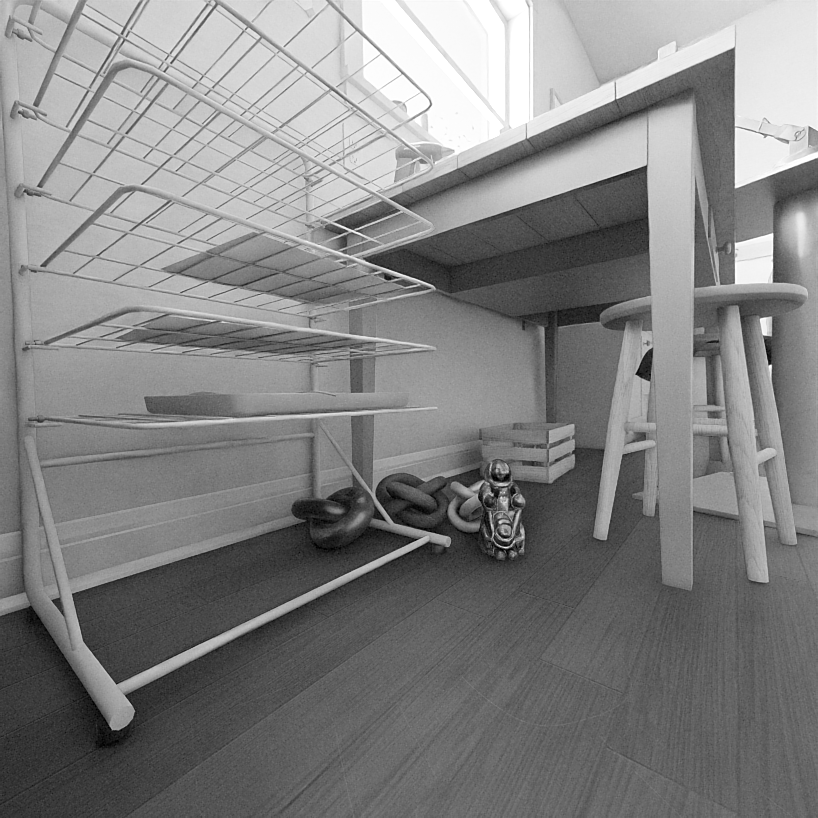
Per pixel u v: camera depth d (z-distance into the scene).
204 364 0.790
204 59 0.793
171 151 0.746
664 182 0.593
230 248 0.508
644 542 0.779
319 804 0.291
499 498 0.736
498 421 1.777
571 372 2.139
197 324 0.463
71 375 0.634
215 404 0.461
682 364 0.586
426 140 1.317
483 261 1.264
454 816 0.281
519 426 1.665
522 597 0.576
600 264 1.071
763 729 0.350
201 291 0.786
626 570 0.658
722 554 0.718
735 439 0.636
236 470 0.841
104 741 0.346
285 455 0.933
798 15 2.406
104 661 0.455
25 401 0.568
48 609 0.511
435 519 0.871
